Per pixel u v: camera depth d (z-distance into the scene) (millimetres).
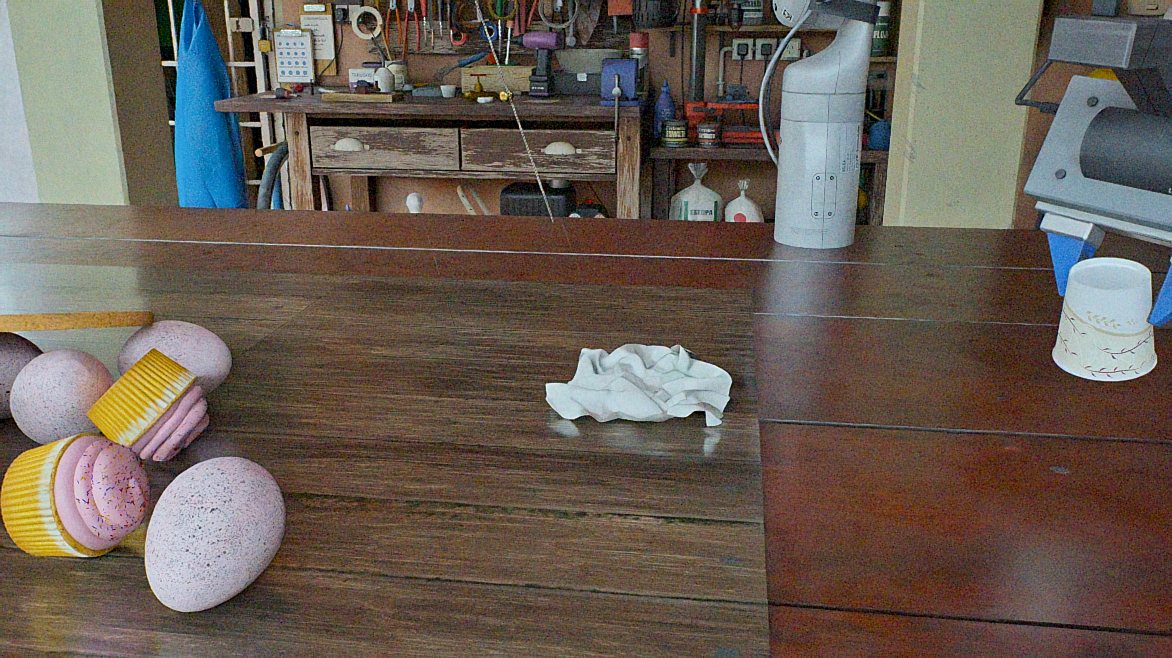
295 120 3210
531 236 1215
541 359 793
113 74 1876
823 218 1139
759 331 863
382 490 581
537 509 559
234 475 468
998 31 1626
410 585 486
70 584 488
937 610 469
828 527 543
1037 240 1188
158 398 585
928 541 529
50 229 1259
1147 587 487
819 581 493
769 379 753
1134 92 557
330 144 3223
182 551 443
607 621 458
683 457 622
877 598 479
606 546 521
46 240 1202
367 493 577
